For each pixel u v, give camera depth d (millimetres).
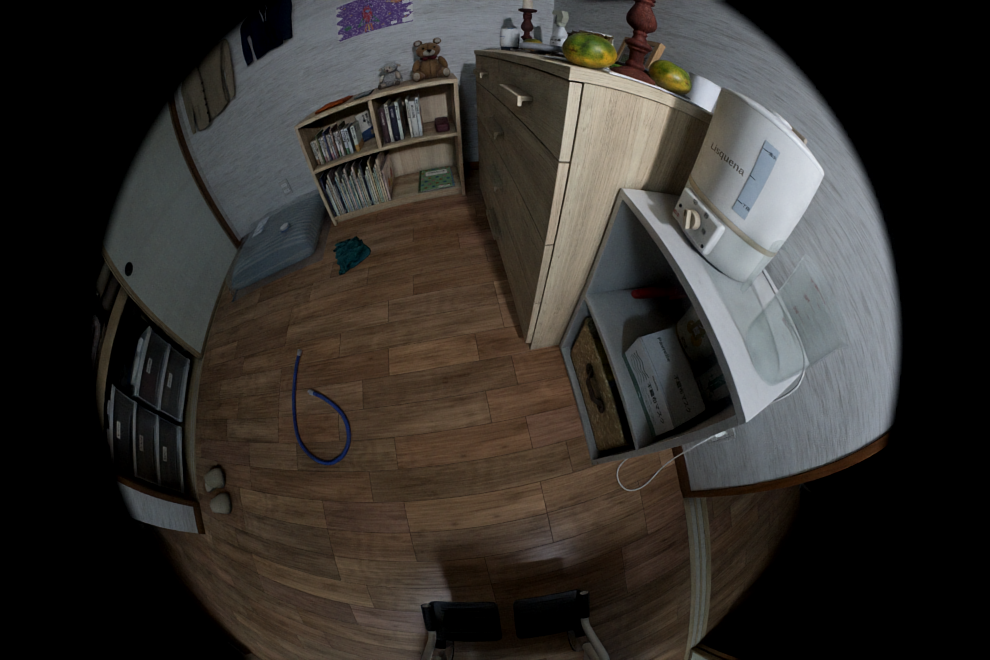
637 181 391
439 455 780
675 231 351
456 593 563
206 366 874
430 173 1372
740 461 443
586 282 641
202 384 823
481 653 426
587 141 319
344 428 804
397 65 700
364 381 884
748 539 515
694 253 330
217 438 710
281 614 354
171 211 469
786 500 540
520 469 763
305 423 800
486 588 575
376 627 450
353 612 470
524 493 728
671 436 440
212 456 661
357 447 778
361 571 570
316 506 664
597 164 359
